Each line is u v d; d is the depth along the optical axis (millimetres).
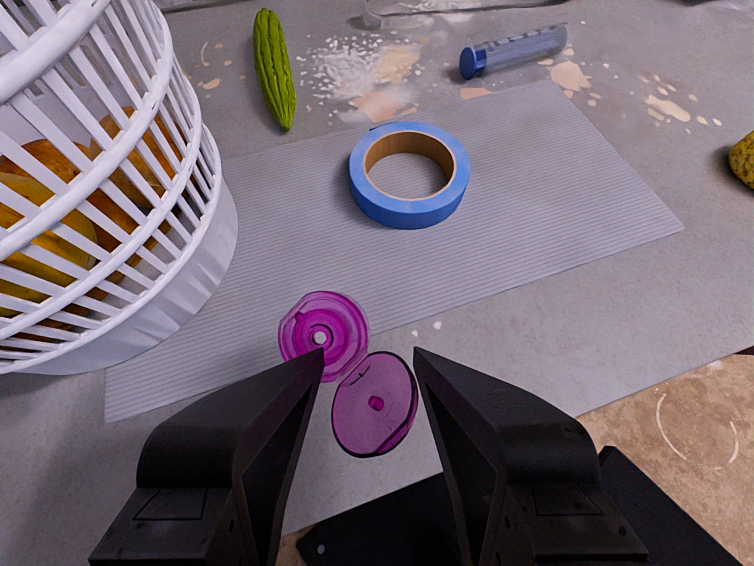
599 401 218
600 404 218
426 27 407
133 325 198
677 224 273
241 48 394
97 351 198
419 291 250
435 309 243
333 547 860
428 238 270
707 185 295
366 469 203
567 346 234
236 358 230
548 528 57
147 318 203
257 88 361
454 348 235
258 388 91
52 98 260
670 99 345
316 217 281
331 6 431
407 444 209
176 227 179
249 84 365
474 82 361
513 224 275
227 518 62
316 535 872
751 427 980
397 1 434
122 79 125
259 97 355
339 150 314
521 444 65
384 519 885
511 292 253
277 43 335
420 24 410
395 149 306
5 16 86
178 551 54
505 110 335
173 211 271
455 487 95
